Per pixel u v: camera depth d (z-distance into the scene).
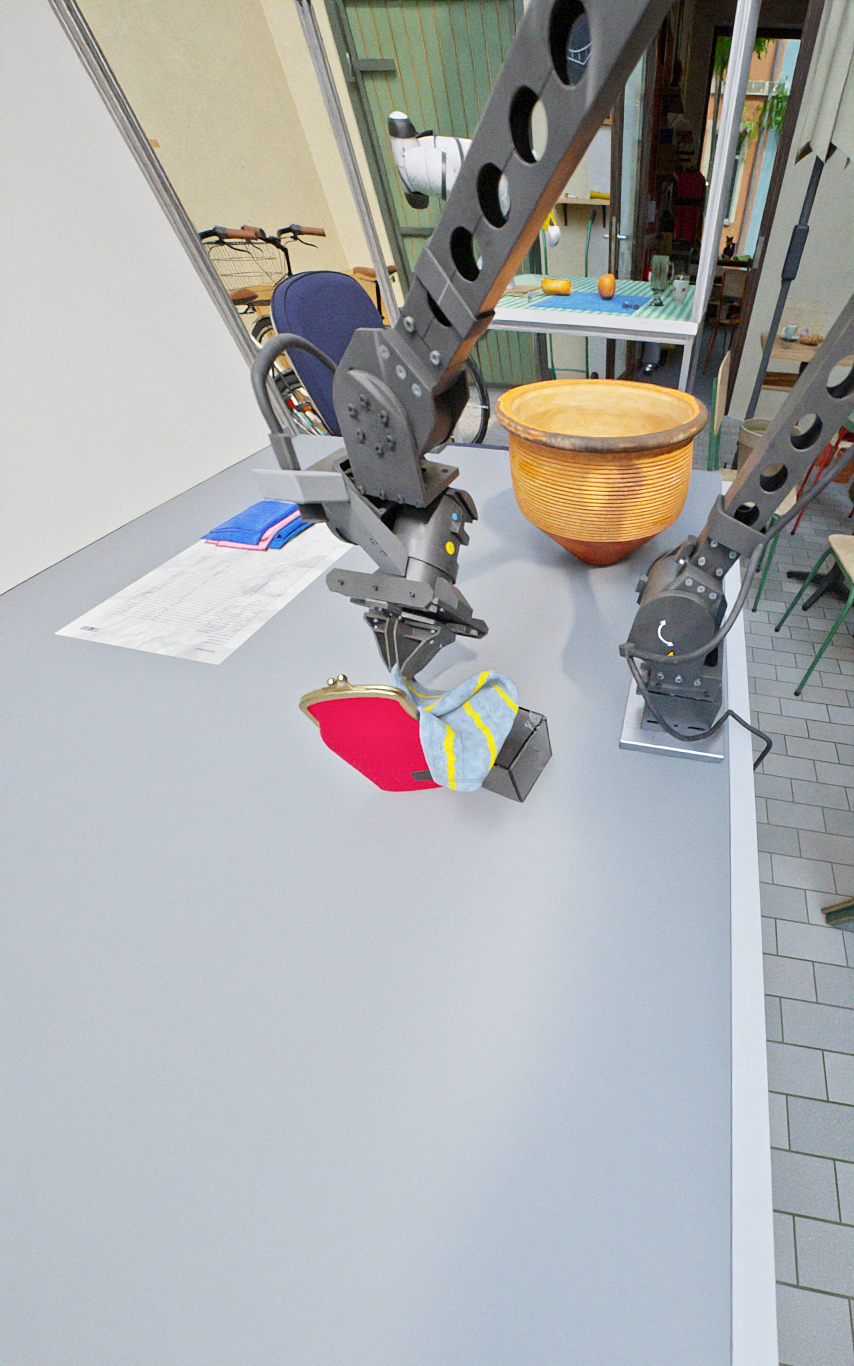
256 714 0.475
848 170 2.250
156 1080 0.277
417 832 0.395
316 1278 0.228
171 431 0.776
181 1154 0.256
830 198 2.370
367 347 0.213
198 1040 0.291
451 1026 0.304
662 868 0.382
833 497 2.647
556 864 0.381
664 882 0.374
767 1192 0.257
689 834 0.403
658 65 2.926
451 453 0.968
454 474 0.309
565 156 0.157
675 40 3.573
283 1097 0.275
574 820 0.408
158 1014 0.300
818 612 1.870
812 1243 0.720
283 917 0.344
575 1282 0.231
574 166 0.170
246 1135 0.263
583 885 0.370
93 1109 0.266
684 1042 0.303
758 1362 0.217
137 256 0.679
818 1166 0.782
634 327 1.431
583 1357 0.214
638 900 0.364
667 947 0.342
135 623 0.566
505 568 0.672
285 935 0.336
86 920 0.336
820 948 1.022
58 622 0.564
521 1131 0.270
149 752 0.438
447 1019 0.306
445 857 0.381
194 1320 0.216
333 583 0.307
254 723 0.467
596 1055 0.296
